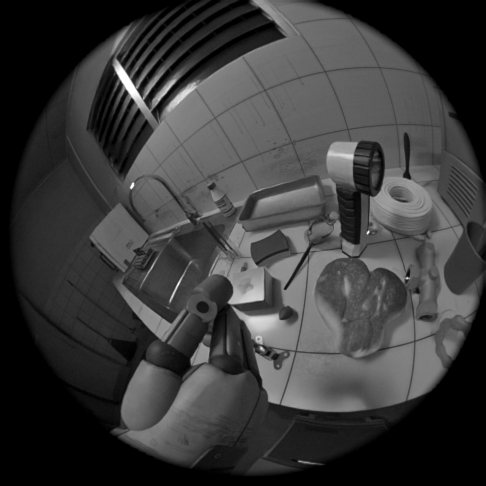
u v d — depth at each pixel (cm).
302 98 28.6
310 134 36.7
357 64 12.2
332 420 20.7
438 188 13.4
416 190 16.3
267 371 16.4
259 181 55.8
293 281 27.0
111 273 140.5
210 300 6.3
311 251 29.7
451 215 9.6
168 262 75.4
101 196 101.8
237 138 44.7
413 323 8.8
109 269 138.8
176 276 77.7
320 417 26.3
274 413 42.5
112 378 65.4
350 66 14.0
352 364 11.2
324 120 31.6
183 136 47.5
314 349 16.1
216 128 43.1
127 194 87.4
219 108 37.0
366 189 12.1
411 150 22.2
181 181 65.9
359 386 8.0
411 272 11.7
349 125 29.3
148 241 108.8
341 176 14.6
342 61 13.8
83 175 88.5
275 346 19.4
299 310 22.3
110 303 127.4
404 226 16.7
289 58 19.0
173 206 82.0
